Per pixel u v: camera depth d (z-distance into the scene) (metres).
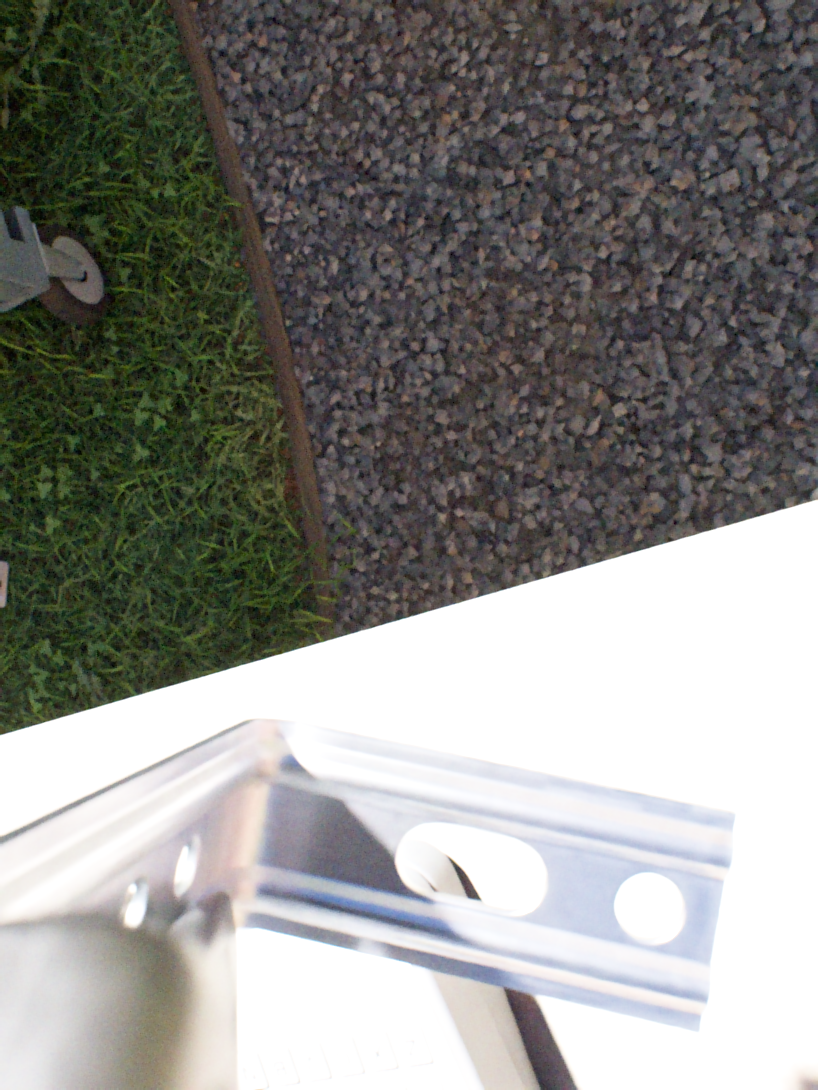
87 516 1.255
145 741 0.337
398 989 0.257
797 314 0.927
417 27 1.035
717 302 0.951
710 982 0.145
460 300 1.043
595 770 0.279
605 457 1.005
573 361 1.009
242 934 0.273
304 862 0.155
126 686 1.246
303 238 1.108
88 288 1.152
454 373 1.058
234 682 0.325
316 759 0.154
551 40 0.986
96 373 1.228
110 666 1.259
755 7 0.914
